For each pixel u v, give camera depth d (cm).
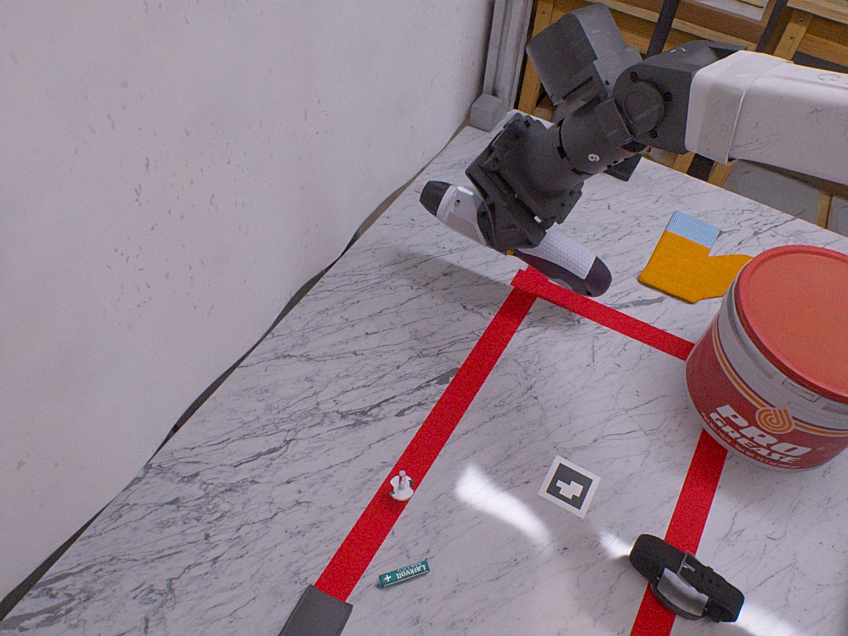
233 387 63.9
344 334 68.9
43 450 45.9
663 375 68.2
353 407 63.4
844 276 59.6
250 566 53.3
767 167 207.8
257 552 54.0
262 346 67.2
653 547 51.8
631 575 54.8
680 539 57.0
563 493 59.1
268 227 60.6
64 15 33.6
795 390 52.4
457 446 61.5
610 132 46.3
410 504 57.6
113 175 41.5
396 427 62.3
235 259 57.4
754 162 208.8
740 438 60.7
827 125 35.4
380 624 51.1
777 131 37.9
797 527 58.4
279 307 69.4
